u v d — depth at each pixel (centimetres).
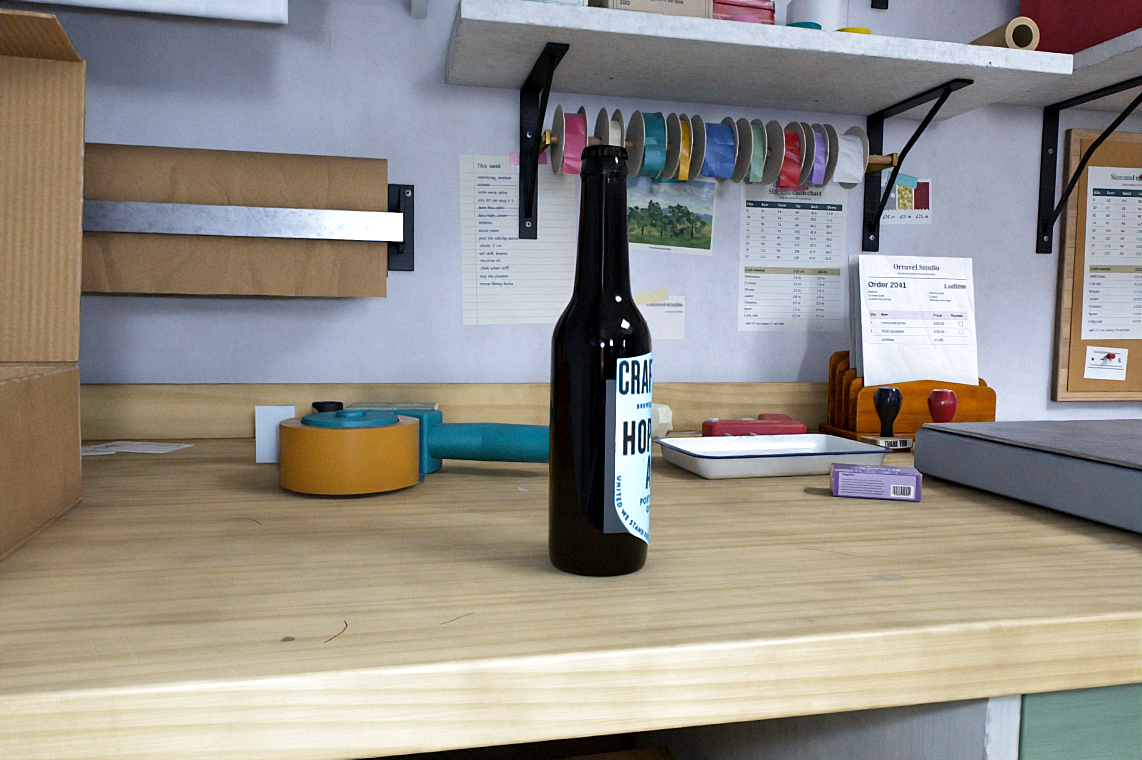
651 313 103.9
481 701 32.7
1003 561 47.5
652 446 89.4
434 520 55.2
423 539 50.4
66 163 59.5
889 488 63.4
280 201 79.8
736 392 103.1
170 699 30.1
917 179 110.5
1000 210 113.8
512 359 100.6
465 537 51.0
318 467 60.8
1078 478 57.0
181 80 90.5
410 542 49.7
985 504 62.6
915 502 63.0
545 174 99.8
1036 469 60.5
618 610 38.5
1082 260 115.4
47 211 58.9
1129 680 39.5
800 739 60.4
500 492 64.5
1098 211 115.3
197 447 84.3
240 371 93.9
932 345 98.7
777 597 40.7
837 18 96.3
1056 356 116.5
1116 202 115.9
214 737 30.6
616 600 39.9
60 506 54.3
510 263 99.6
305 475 61.2
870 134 108.2
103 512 56.1
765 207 106.2
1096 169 114.8
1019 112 113.4
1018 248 114.8
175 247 77.7
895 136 109.6
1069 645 38.6
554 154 95.4
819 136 98.0
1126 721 43.4
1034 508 61.5
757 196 105.8
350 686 31.5
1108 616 39.0
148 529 51.8
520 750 100.1
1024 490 61.6
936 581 43.6
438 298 98.2
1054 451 59.6
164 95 90.2
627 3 79.3
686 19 79.7
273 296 94.1
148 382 91.9
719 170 95.2
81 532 50.9
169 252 77.6
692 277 104.8
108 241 76.5
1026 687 38.2
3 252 57.8
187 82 90.6
